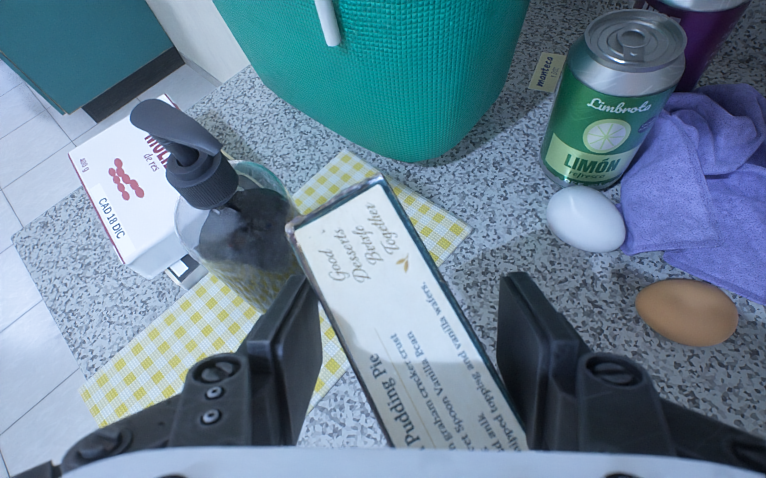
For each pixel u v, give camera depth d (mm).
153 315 338
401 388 104
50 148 1885
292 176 389
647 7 286
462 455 51
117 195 341
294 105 391
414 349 106
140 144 368
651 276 291
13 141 1954
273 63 340
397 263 113
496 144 370
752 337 263
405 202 350
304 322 109
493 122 384
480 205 342
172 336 322
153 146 364
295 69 319
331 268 116
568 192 291
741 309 272
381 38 239
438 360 104
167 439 72
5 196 1771
